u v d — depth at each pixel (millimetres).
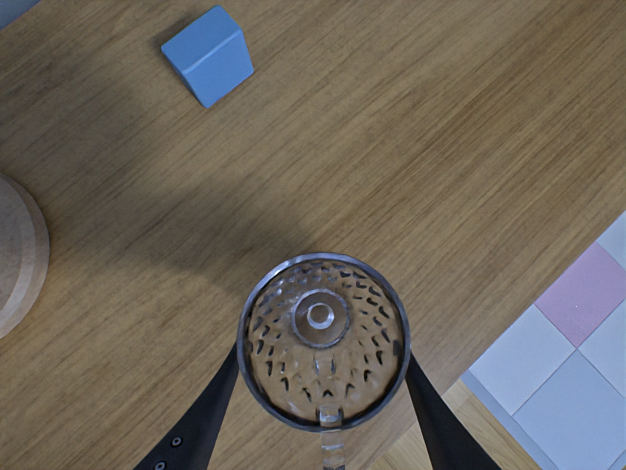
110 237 202
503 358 924
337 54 220
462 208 208
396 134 214
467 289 201
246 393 192
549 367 923
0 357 192
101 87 215
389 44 222
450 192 209
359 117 215
